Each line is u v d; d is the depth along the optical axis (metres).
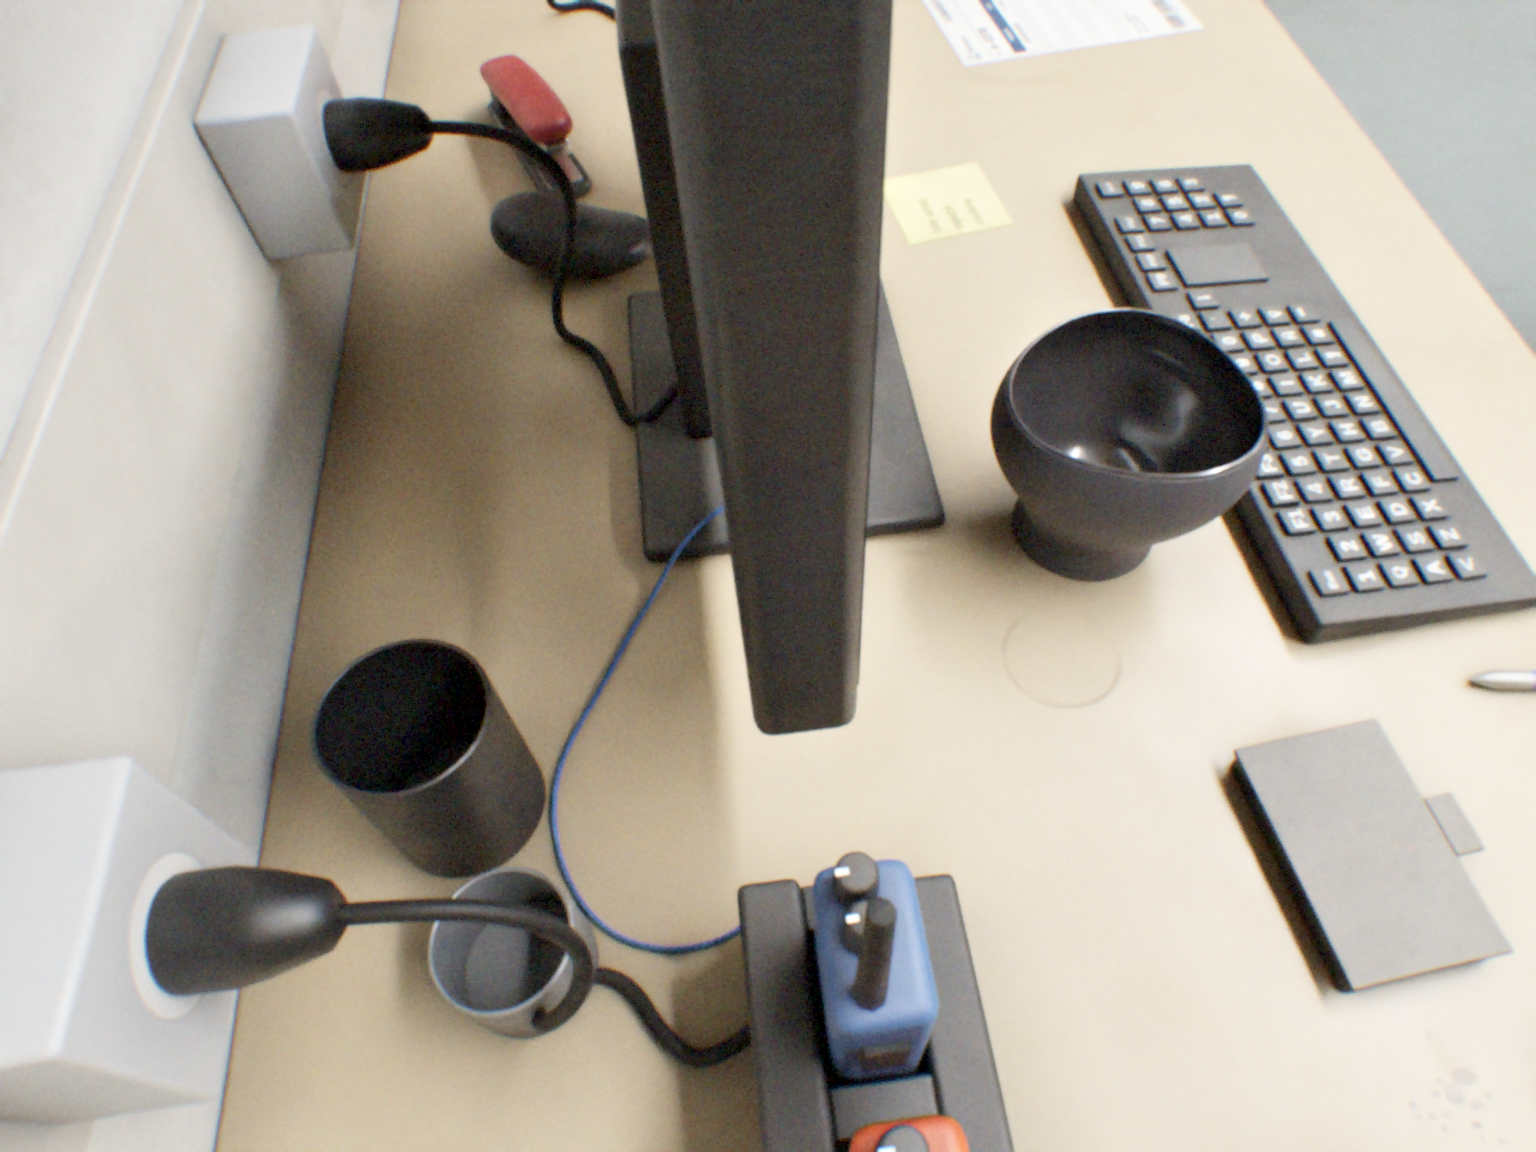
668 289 0.524
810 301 0.231
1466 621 0.538
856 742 0.515
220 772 0.477
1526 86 2.040
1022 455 0.491
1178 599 0.554
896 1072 0.388
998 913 0.466
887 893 0.340
